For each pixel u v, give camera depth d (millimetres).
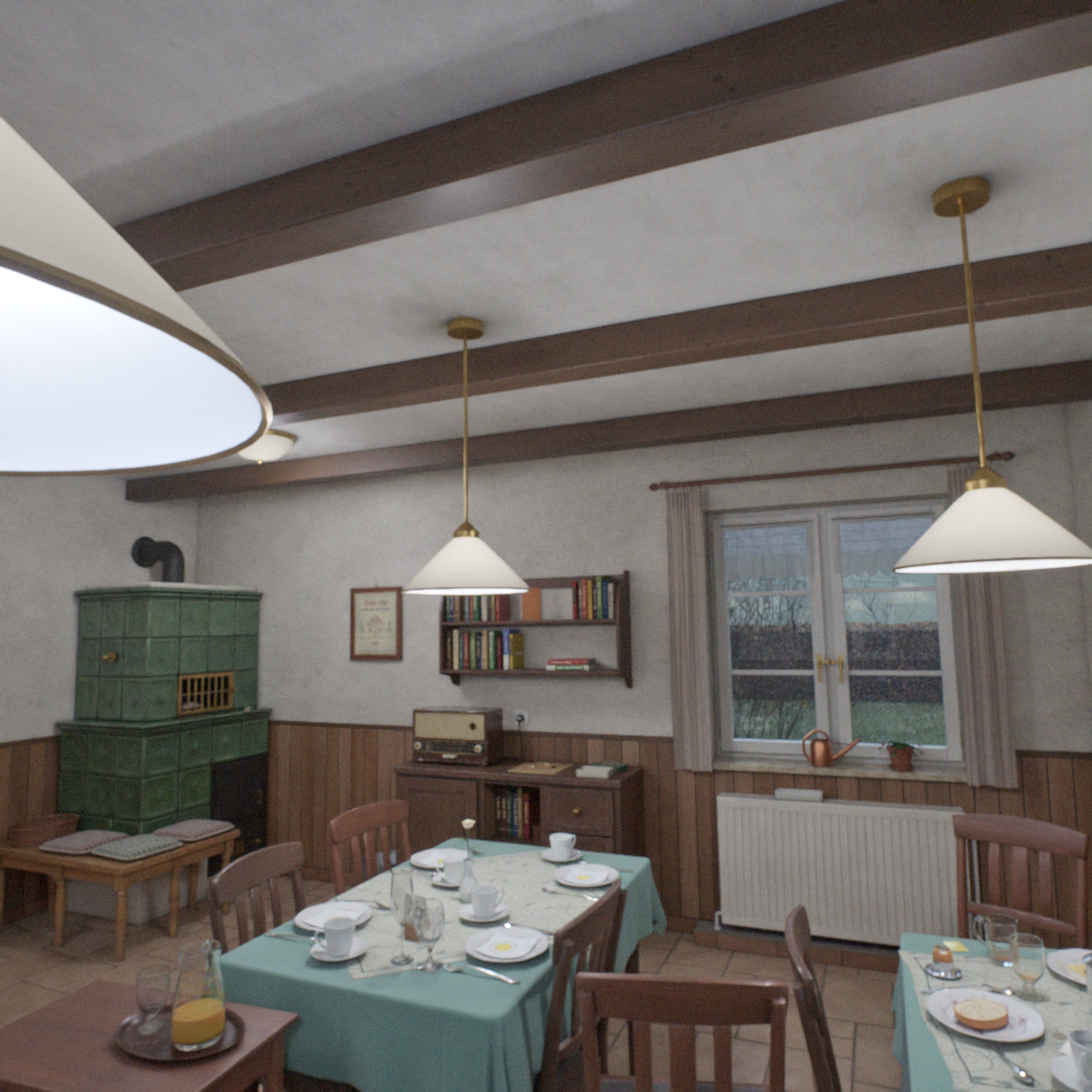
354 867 2767
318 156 1598
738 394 3332
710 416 3499
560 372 2605
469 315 2437
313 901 4442
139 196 1729
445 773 4055
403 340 2639
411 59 1327
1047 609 3418
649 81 1327
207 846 4111
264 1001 1829
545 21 1248
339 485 5028
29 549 4372
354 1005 1740
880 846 3467
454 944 1989
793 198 1789
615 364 2534
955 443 3627
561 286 2239
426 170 1497
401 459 4140
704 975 3418
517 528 4491
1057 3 1086
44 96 1395
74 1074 1498
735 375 3074
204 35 1261
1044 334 2672
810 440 3890
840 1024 2972
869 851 3485
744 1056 2767
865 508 3934
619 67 1356
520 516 4490
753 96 1252
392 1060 1676
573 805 3775
